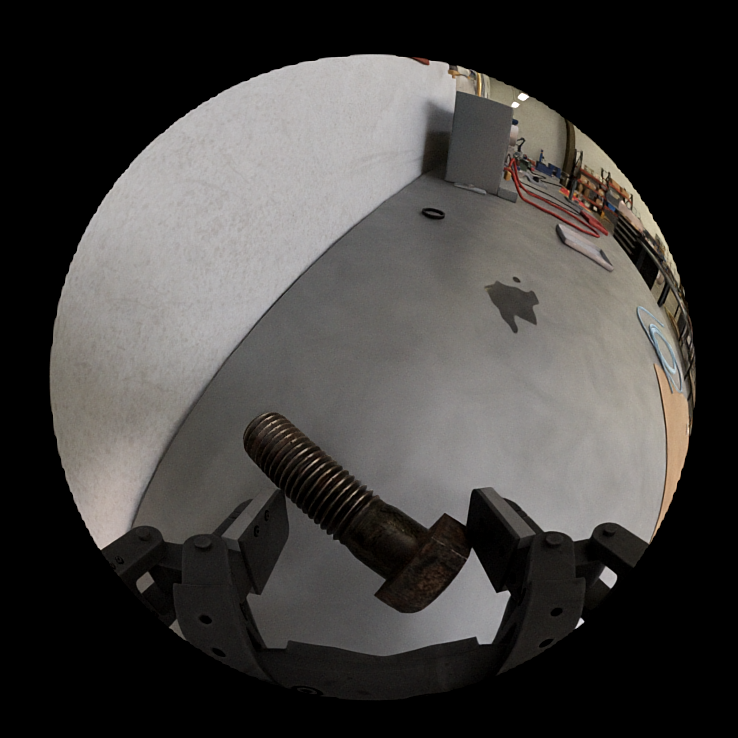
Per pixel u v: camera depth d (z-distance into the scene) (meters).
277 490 0.088
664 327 0.325
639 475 0.153
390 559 0.073
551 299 0.284
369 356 0.216
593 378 0.217
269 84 0.086
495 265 0.312
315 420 0.183
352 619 0.111
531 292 0.285
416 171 0.552
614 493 0.149
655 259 1.062
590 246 0.443
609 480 0.156
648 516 0.121
